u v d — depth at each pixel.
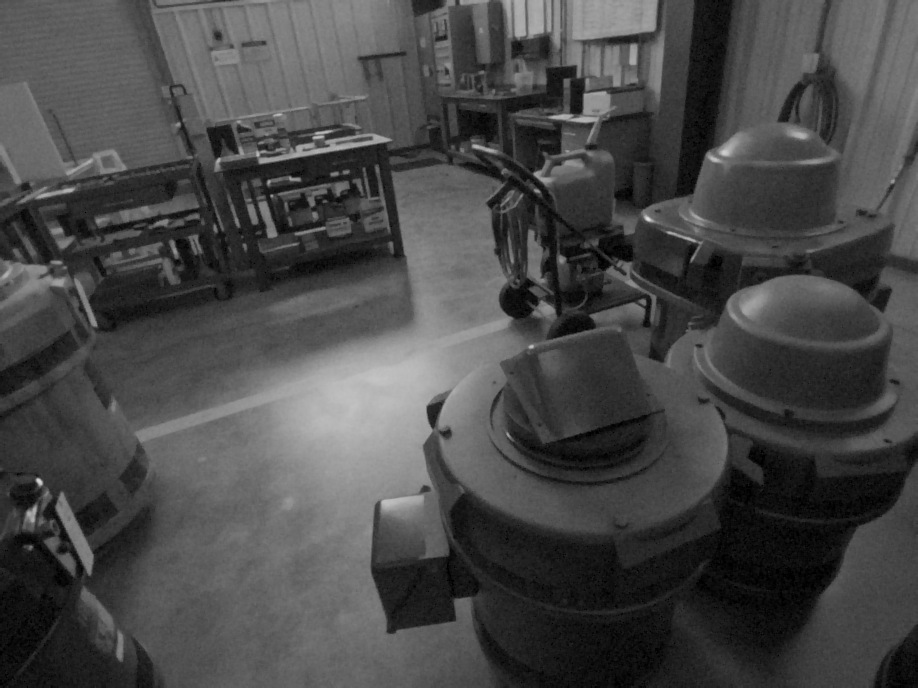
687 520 0.690
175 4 6.197
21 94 3.647
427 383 2.260
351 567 1.462
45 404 1.315
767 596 1.145
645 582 0.702
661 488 0.729
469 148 6.324
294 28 6.806
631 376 0.800
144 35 6.091
